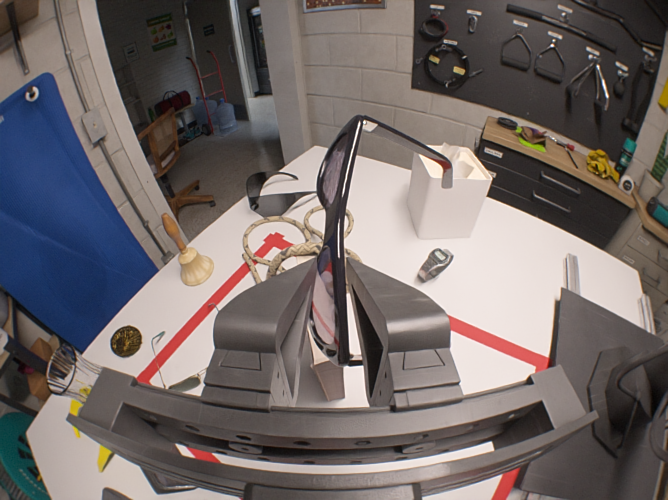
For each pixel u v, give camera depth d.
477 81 0.949
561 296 0.375
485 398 0.056
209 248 0.565
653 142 0.501
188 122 3.662
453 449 0.067
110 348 0.389
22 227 0.440
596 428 0.194
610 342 0.286
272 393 0.062
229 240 0.578
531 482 0.184
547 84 0.747
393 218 0.594
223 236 0.588
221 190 2.294
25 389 0.484
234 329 0.070
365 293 0.098
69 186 0.572
